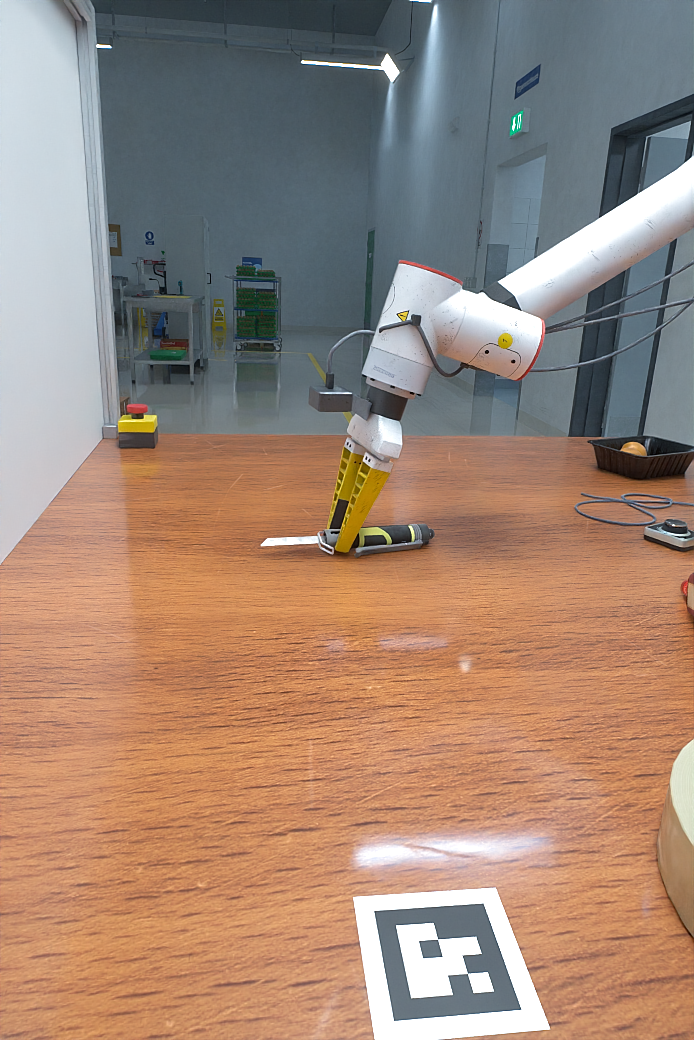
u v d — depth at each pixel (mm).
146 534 959
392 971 366
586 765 531
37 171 1018
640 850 453
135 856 432
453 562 906
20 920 386
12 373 895
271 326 11107
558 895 417
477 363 863
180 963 366
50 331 1080
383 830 460
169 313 8770
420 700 605
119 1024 335
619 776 521
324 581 834
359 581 838
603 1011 351
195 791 488
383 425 847
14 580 802
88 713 568
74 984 353
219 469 1291
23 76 956
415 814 475
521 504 1158
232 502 1108
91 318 1386
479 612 771
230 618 735
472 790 500
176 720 564
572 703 610
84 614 730
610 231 919
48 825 453
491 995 356
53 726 551
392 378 835
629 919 403
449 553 936
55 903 398
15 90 920
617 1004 354
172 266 8601
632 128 4389
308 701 597
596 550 968
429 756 534
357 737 552
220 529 989
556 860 442
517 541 990
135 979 357
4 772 499
